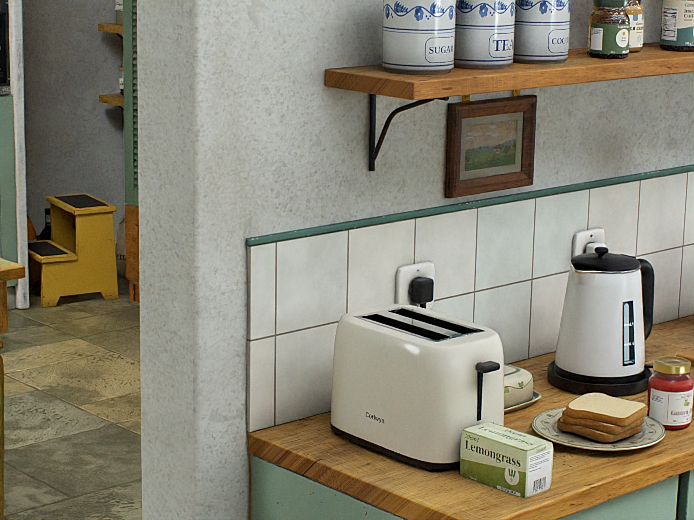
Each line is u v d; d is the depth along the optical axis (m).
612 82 3.030
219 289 2.487
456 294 2.832
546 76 2.596
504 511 2.267
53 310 6.734
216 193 2.450
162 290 2.517
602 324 2.770
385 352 2.439
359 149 2.630
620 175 3.096
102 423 5.359
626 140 3.089
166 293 2.510
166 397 2.549
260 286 2.528
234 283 2.505
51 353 6.130
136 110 6.668
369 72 2.507
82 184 7.485
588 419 2.541
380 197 2.681
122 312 6.724
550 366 2.879
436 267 2.786
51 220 7.036
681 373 2.597
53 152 7.350
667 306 3.257
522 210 2.909
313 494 2.470
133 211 6.762
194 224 2.437
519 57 2.664
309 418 2.643
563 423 2.563
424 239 2.754
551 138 2.942
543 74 2.591
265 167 2.505
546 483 2.341
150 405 2.585
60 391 5.682
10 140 6.549
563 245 3.003
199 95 2.396
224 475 2.561
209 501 2.550
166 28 2.417
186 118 2.410
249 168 2.484
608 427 2.514
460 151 2.770
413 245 2.739
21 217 6.646
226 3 2.398
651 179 3.147
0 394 4.251
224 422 2.541
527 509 2.280
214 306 2.486
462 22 2.562
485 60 2.567
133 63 6.623
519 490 2.317
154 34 2.441
